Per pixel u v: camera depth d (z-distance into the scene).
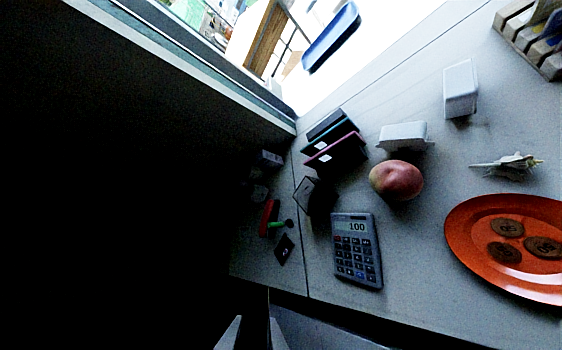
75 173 0.684
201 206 1.374
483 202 0.209
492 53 0.243
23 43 0.258
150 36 0.296
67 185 0.794
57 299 0.792
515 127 0.211
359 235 0.315
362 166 0.359
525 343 0.173
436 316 0.226
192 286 1.250
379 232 0.304
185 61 0.334
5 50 0.264
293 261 0.450
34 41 0.256
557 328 0.163
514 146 0.208
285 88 0.712
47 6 0.222
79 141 0.493
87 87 0.335
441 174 0.256
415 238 0.262
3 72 0.294
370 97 0.382
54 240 0.847
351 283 0.321
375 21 0.421
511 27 0.217
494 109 0.228
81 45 0.267
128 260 1.009
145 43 0.284
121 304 0.973
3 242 0.748
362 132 0.378
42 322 0.783
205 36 6.045
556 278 0.165
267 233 0.522
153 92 0.360
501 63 0.233
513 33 0.218
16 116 0.387
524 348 0.173
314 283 0.384
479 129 0.235
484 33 0.255
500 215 0.202
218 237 0.917
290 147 0.596
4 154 0.519
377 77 0.380
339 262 0.334
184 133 0.503
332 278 0.353
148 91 0.356
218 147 0.595
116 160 0.616
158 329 1.043
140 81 0.334
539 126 0.197
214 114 0.439
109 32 0.254
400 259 0.271
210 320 1.252
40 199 0.862
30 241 0.797
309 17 2.356
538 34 0.198
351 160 0.347
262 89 0.541
